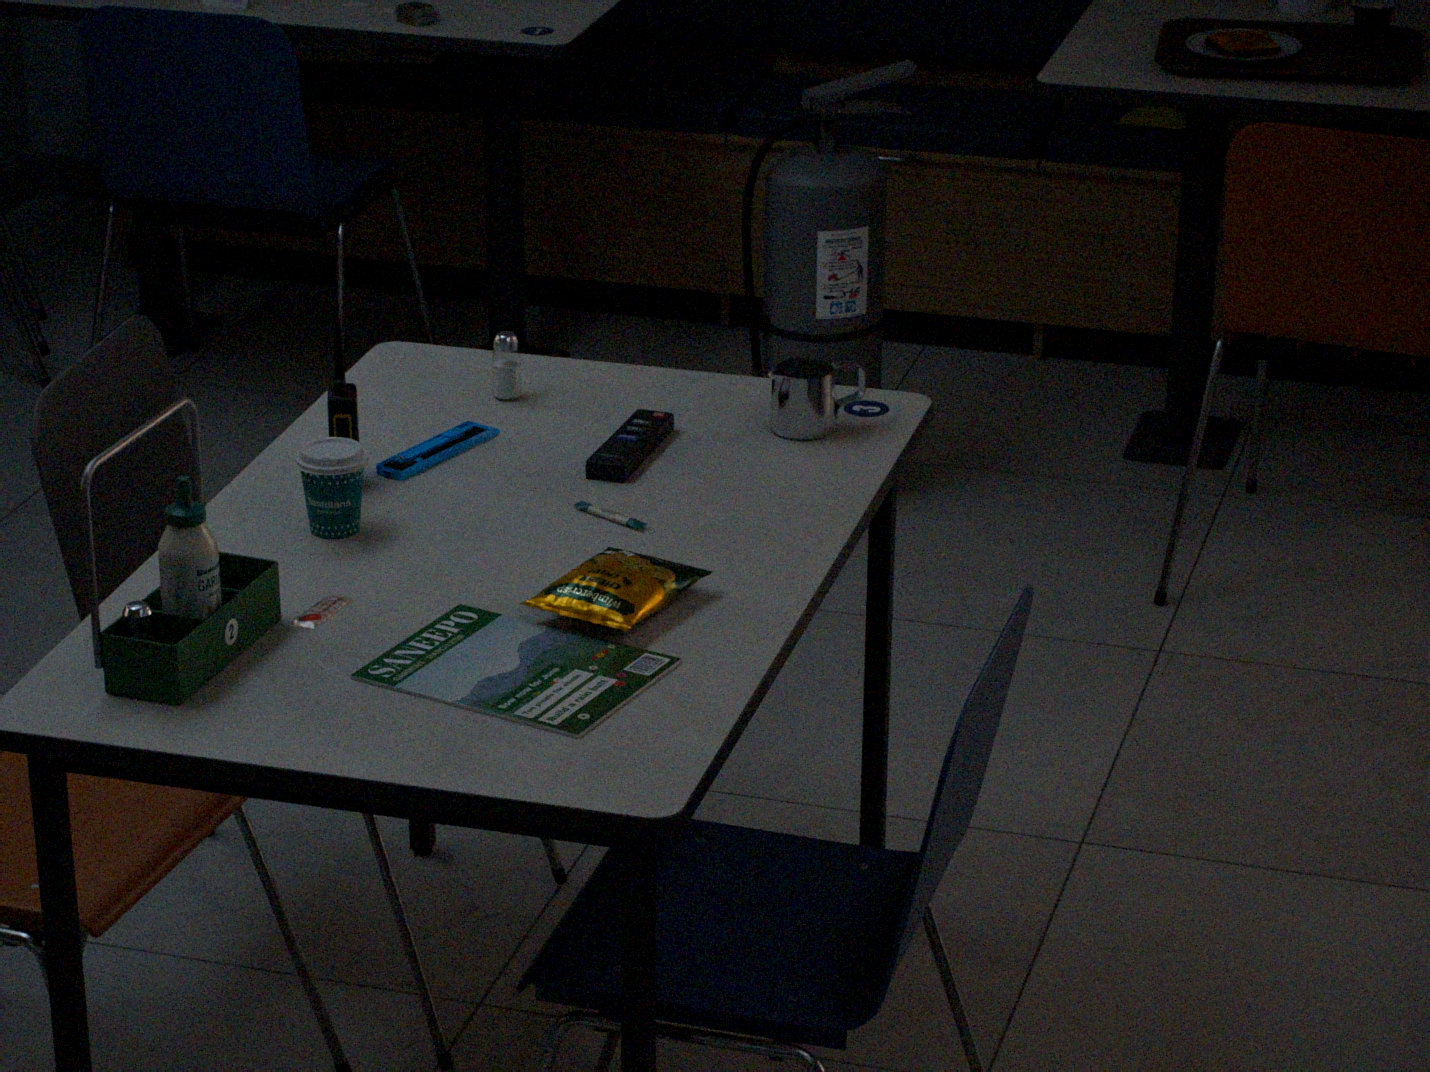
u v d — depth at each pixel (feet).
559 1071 14.029
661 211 21.734
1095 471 19.806
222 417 20.679
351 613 12.278
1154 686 17.240
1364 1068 14.015
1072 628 17.872
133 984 14.680
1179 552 18.748
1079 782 16.308
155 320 21.855
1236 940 14.952
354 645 12.034
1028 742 16.691
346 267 22.735
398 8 19.531
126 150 19.499
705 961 11.954
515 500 13.212
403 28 19.449
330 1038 13.903
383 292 22.707
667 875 12.489
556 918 15.166
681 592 12.269
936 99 21.422
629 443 13.524
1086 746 16.648
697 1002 11.694
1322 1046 14.168
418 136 22.024
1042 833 15.851
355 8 19.850
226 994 14.599
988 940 14.968
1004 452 20.081
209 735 11.406
